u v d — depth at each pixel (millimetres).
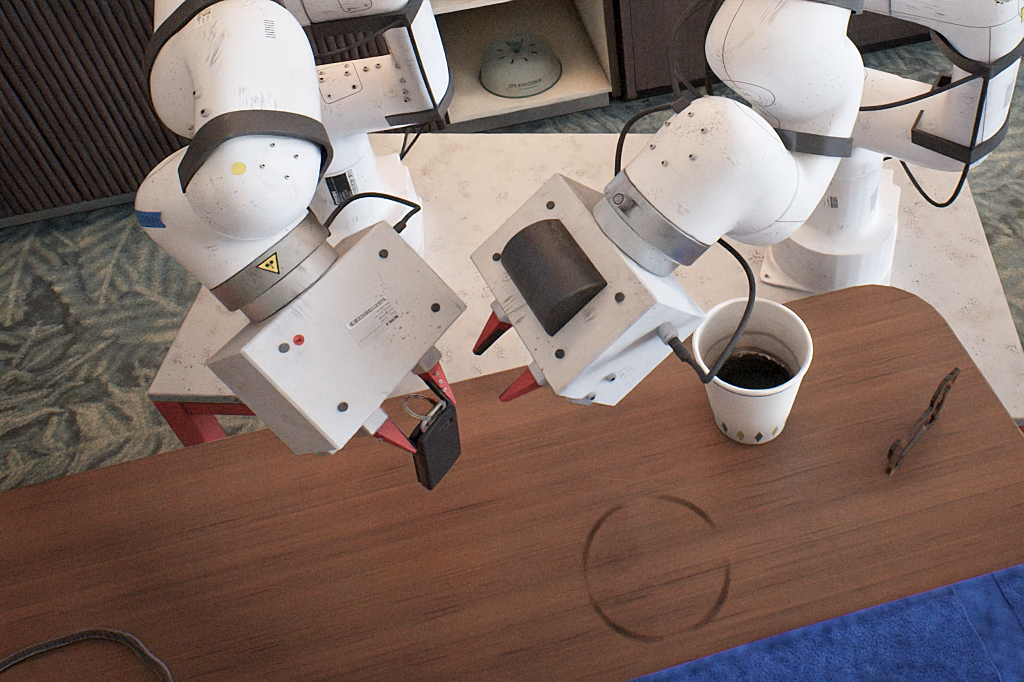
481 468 785
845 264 974
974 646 653
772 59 620
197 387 969
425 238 1114
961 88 767
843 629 667
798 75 628
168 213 581
